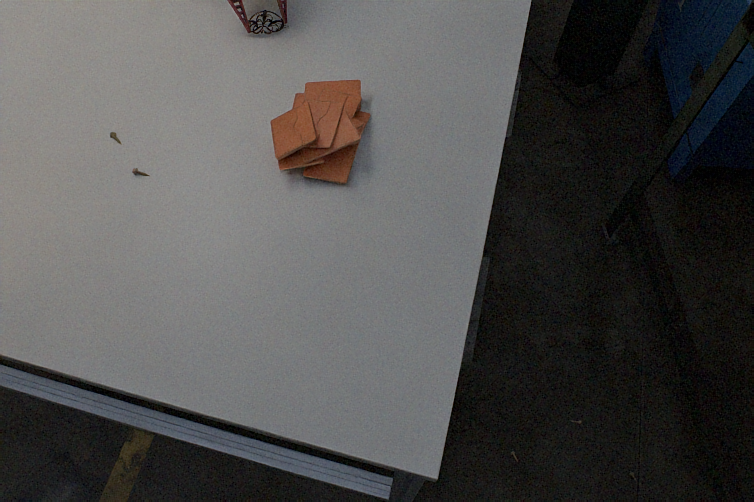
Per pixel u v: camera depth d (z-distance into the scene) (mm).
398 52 1106
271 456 1272
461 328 827
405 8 1169
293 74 1077
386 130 1009
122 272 871
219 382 788
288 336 821
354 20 1151
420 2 1179
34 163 975
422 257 884
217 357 805
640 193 1570
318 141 931
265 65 1089
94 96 1051
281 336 821
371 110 1032
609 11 1802
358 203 933
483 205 931
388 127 1012
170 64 1091
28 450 1479
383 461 737
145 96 1051
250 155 982
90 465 1461
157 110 1033
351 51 1107
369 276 868
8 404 1538
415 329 826
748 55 1496
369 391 782
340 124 949
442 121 1019
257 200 936
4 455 1472
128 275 869
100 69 1086
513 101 2078
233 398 777
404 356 806
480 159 977
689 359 1393
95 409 1311
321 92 1003
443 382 788
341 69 1083
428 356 806
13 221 917
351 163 954
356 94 1005
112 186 951
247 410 769
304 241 898
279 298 850
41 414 1525
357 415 766
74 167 971
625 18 1864
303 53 1105
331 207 929
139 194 943
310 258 883
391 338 819
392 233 905
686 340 1417
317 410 769
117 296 852
